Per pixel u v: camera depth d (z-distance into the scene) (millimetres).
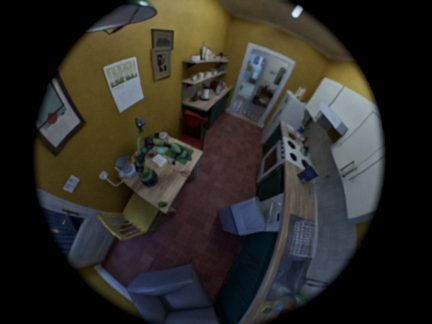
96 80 346
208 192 1714
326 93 784
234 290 582
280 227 713
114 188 904
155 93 961
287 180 987
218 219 1479
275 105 2329
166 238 1197
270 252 653
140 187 875
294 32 751
